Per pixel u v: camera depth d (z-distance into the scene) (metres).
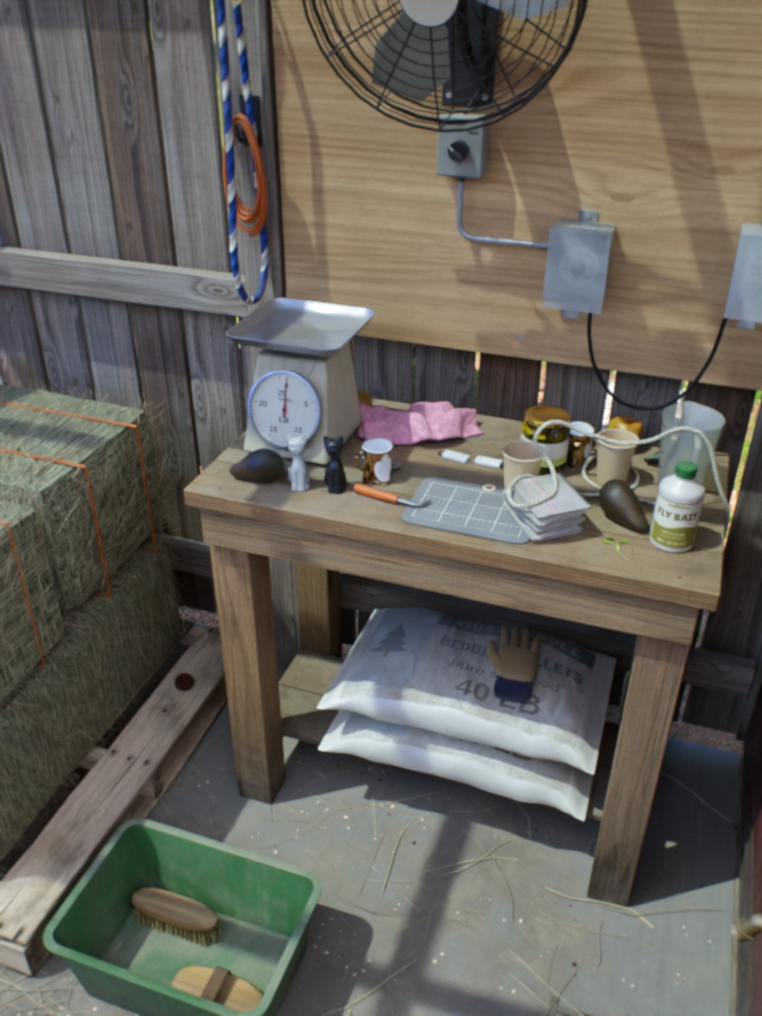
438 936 1.957
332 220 1.941
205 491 1.775
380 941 1.947
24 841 2.155
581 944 1.943
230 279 2.116
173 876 1.993
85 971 1.752
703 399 1.957
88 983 1.790
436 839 2.169
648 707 1.710
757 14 1.509
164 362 2.379
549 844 2.158
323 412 1.817
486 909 2.012
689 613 1.554
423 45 1.537
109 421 2.159
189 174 2.088
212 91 1.971
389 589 2.440
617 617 1.607
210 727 2.467
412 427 1.927
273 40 1.792
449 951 1.928
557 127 1.701
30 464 1.987
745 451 3.772
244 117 1.829
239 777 2.236
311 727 2.246
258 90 1.846
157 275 2.176
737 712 2.338
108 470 2.094
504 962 1.908
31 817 1.996
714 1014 1.815
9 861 2.107
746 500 2.040
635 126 1.657
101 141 2.119
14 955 1.834
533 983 1.869
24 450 2.047
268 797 2.238
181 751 2.377
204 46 1.927
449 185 1.822
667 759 2.384
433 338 2.002
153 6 1.920
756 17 1.512
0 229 2.339
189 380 2.398
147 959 1.903
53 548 1.987
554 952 1.927
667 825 2.206
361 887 2.058
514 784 2.006
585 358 1.910
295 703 2.316
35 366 2.533
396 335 2.027
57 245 2.306
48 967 1.890
